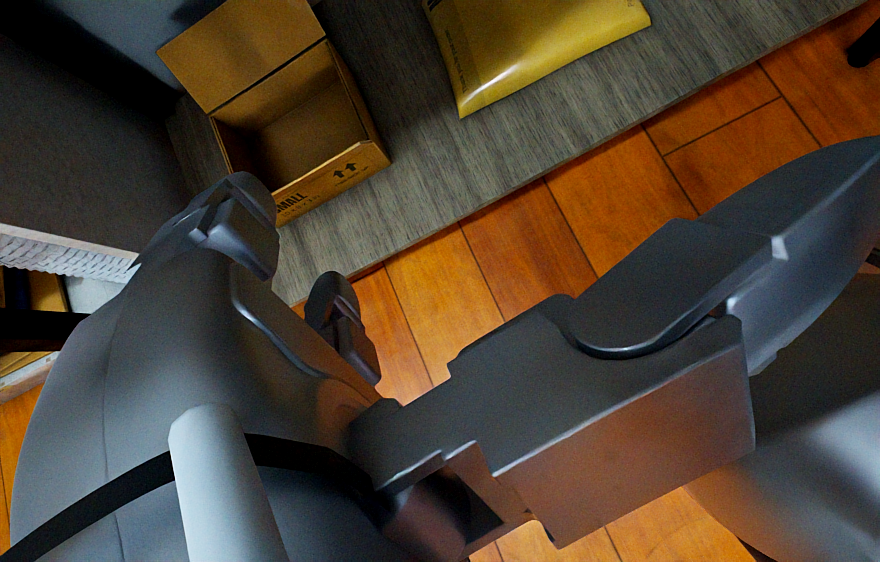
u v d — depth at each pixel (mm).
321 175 666
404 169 707
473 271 847
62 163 671
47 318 473
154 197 809
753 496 113
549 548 745
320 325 158
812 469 101
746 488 114
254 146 799
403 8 745
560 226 808
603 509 63
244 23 665
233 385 58
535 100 655
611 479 59
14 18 637
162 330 65
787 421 105
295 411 60
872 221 66
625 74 621
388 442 64
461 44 661
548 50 624
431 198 685
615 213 783
